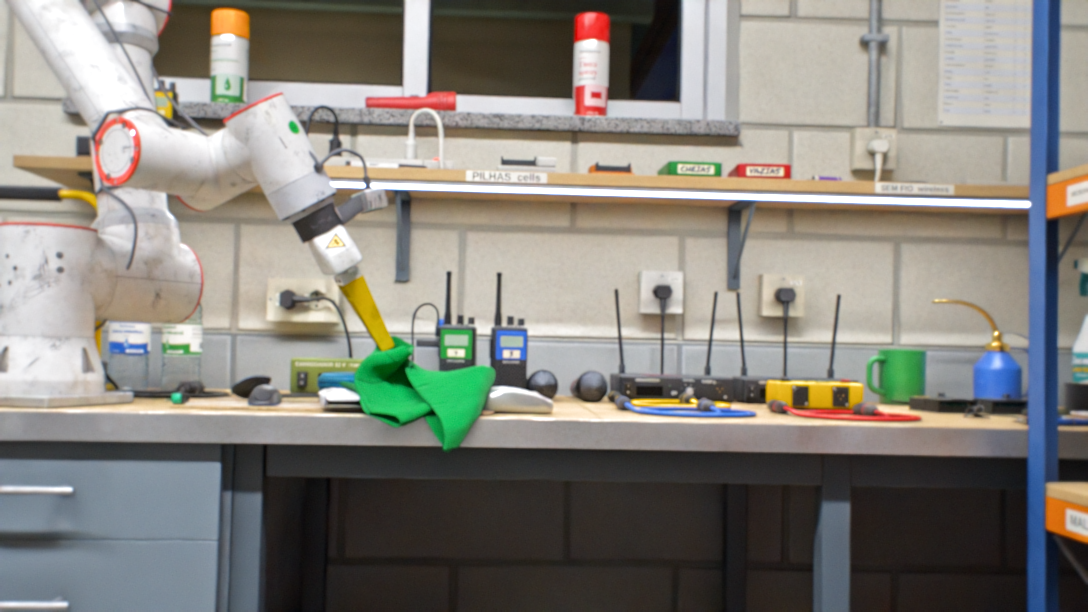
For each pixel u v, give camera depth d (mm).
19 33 1925
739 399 1811
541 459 1349
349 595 1919
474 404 1309
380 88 2069
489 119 1939
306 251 1938
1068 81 2024
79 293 1373
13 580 1287
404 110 1932
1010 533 1987
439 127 1888
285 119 1311
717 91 2100
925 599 1974
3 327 1344
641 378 1762
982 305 2000
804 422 1346
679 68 2146
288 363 1929
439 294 1948
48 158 1709
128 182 1261
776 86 1994
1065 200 1231
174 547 1298
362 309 1367
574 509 1946
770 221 1985
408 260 1936
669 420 1326
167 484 1300
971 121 2008
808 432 1330
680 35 2149
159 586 1295
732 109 2034
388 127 1953
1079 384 1771
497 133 1963
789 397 1627
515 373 1691
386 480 1930
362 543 1924
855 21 2011
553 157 1967
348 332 1893
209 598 1298
